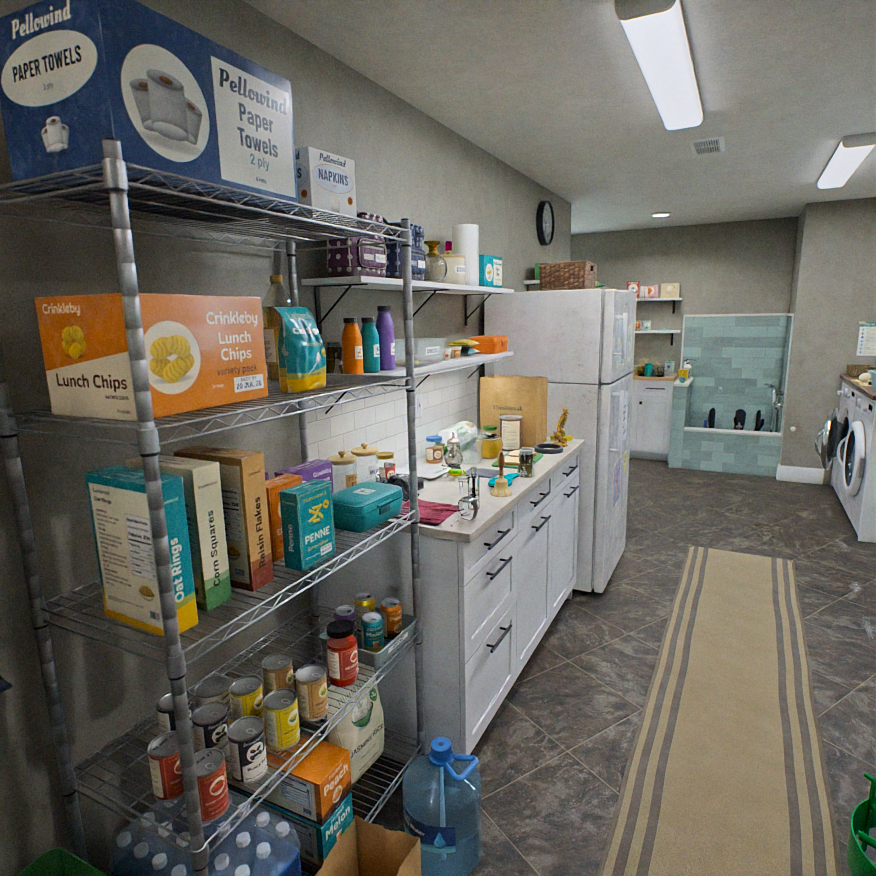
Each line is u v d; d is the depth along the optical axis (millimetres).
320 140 1984
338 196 1517
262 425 1839
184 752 1078
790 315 5475
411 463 1773
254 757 1276
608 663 2666
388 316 2121
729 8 1744
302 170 1440
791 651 2724
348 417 2228
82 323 1044
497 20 1788
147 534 1066
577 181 3993
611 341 2967
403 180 2473
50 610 1216
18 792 1265
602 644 2820
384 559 1958
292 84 1846
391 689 2053
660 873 1660
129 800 1512
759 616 3041
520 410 2906
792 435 5360
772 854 1711
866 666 2605
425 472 2430
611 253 6518
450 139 2824
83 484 1343
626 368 3394
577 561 3271
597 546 3202
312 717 1473
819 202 4946
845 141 3064
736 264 5997
